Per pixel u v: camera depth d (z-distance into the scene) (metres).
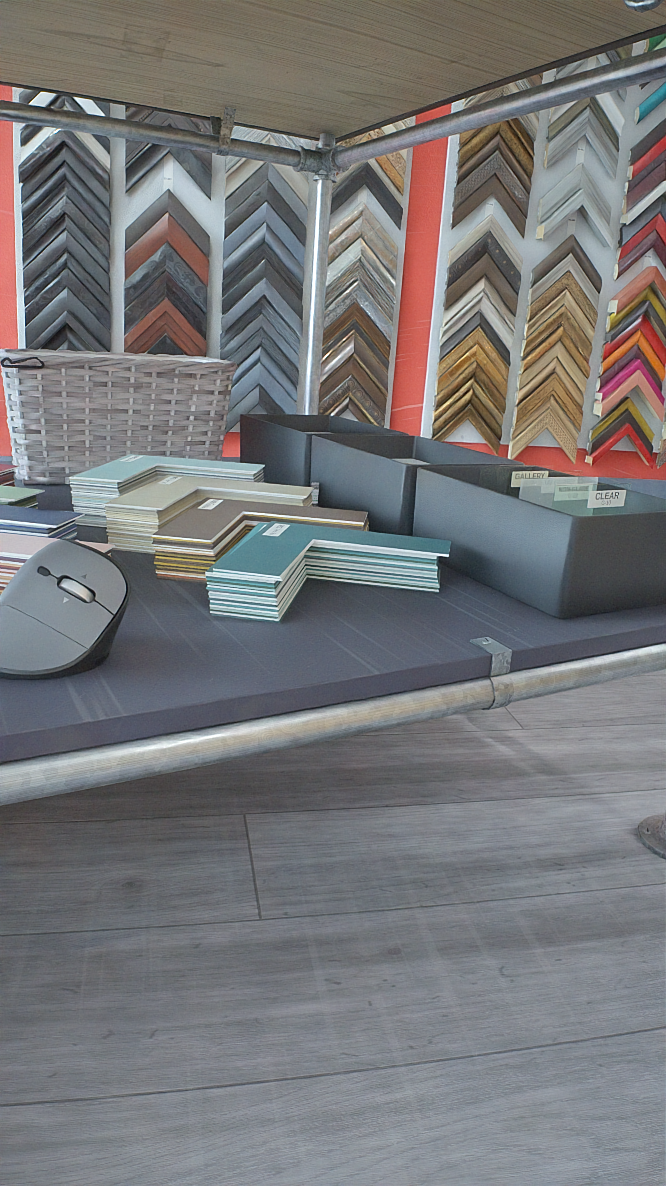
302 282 2.118
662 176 2.200
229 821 0.798
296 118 1.238
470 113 0.970
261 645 0.573
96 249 1.996
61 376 1.016
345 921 0.670
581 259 2.238
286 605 0.652
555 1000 0.598
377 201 2.108
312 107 1.171
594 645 0.641
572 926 0.680
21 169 1.878
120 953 0.616
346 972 0.614
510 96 0.908
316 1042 0.548
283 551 0.683
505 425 2.378
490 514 0.732
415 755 0.953
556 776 0.925
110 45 0.944
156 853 0.740
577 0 0.730
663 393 2.443
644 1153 0.477
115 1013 0.559
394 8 0.787
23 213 1.928
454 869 0.748
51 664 0.492
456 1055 0.545
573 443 2.414
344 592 0.704
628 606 0.706
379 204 2.111
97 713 0.456
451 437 2.358
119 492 0.858
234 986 0.593
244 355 2.152
